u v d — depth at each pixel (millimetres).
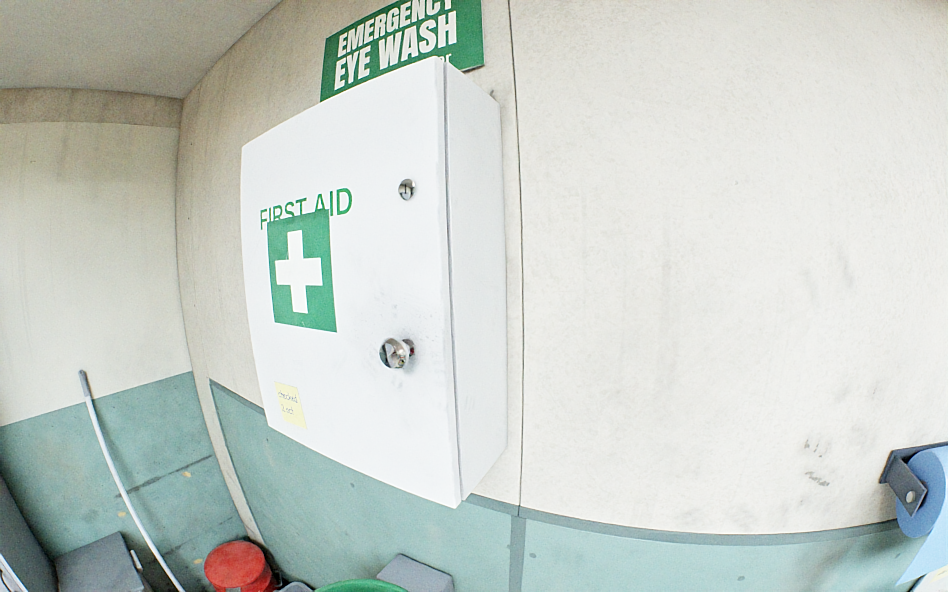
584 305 431
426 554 646
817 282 288
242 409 942
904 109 168
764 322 328
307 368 445
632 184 382
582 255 423
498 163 432
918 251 197
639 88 355
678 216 363
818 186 270
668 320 385
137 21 451
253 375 857
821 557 273
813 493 295
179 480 1031
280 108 660
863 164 229
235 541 1116
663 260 378
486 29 427
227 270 853
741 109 301
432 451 362
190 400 1141
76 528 517
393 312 356
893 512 204
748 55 278
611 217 400
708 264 354
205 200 897
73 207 657
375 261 358
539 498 499
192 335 1093
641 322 400
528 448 495
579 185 411
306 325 430
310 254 407
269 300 469
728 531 361
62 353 637
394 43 490
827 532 273
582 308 432
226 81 793
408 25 473
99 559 494
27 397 471
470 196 367
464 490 379
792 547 304
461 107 340
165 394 1036
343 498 747
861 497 247
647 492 418
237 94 758
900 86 160
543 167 428
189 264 1018
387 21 490
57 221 602
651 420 407
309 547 934
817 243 282
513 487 517
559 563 498
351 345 394
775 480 327
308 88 610
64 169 591
